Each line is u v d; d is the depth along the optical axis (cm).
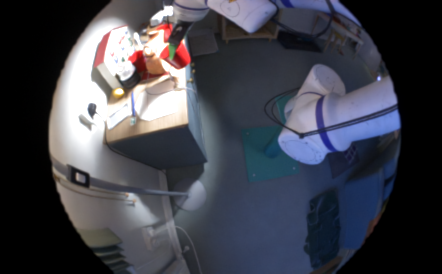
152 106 53.7
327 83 41.0
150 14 109.6
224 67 162.4
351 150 116.1
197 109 115.4
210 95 148.4
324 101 30.8
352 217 82.4
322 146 33.5
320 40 199.9
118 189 31.6
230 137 132.5
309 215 100.7
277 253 94.1
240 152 127.7
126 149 62.0
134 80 56.7
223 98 146.8
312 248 91.0
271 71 160.4
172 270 58.1
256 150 126.8
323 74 42.5
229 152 127.8
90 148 41.3
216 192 116.3
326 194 106.6
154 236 63.5
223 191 116.5
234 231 104.3
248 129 133.6
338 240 85.5
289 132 38.8
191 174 121.6
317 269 74.6
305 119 36.5
